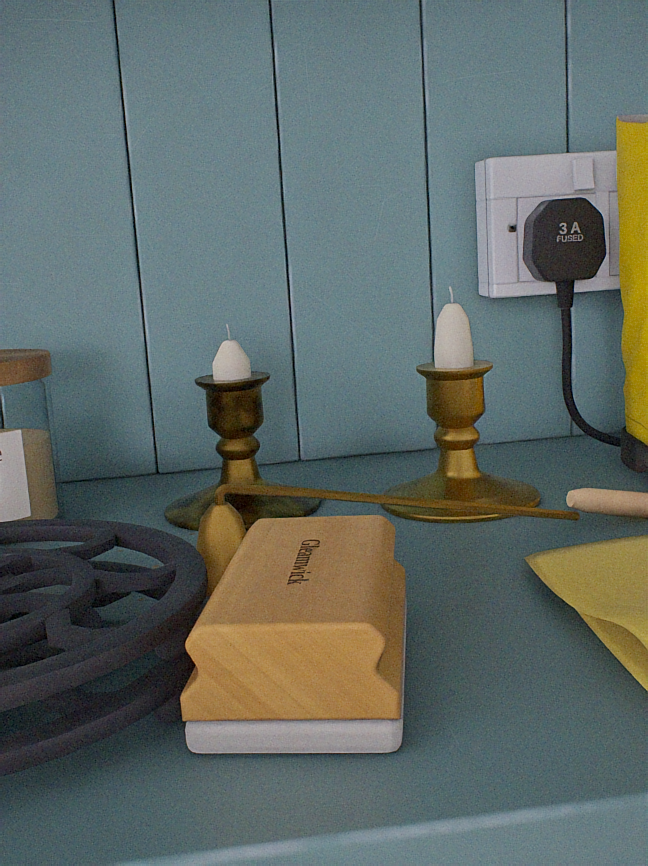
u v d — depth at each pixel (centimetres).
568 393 62.9
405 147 63.8
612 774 27.0
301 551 34.5
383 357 66.1
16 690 26.7
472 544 47.2
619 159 56.6
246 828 25.6
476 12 62.9
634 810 25.8
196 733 29.1
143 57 60.9
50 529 41.9
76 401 64.1
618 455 62.8
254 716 28.7
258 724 28.9
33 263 62.2
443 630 37.4
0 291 62.3
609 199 62.5
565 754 28.2
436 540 48.1
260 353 65.1
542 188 61.8
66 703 29.7
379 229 64.6
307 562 33.2
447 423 53.0
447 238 65.2
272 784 27.6
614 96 64.9
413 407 67.0
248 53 61.6
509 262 62.4
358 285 65.1
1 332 62.8
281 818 25.9
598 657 34.2
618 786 26.4
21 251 62.0
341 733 28.6
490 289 63.2
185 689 29.0
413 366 66.5
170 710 31.3
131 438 65.0
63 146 61.2
